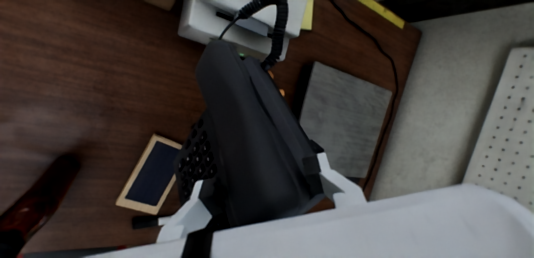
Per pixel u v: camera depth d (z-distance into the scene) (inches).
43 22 14.97
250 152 5.78
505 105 23.49
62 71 15.93
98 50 16.57
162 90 19.04
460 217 3.33
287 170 5.60
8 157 15.66
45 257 33.96
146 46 17.84
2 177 15.75
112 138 18.19
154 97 18.89
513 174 22.32
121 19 16.77
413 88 32.53
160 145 19.21
